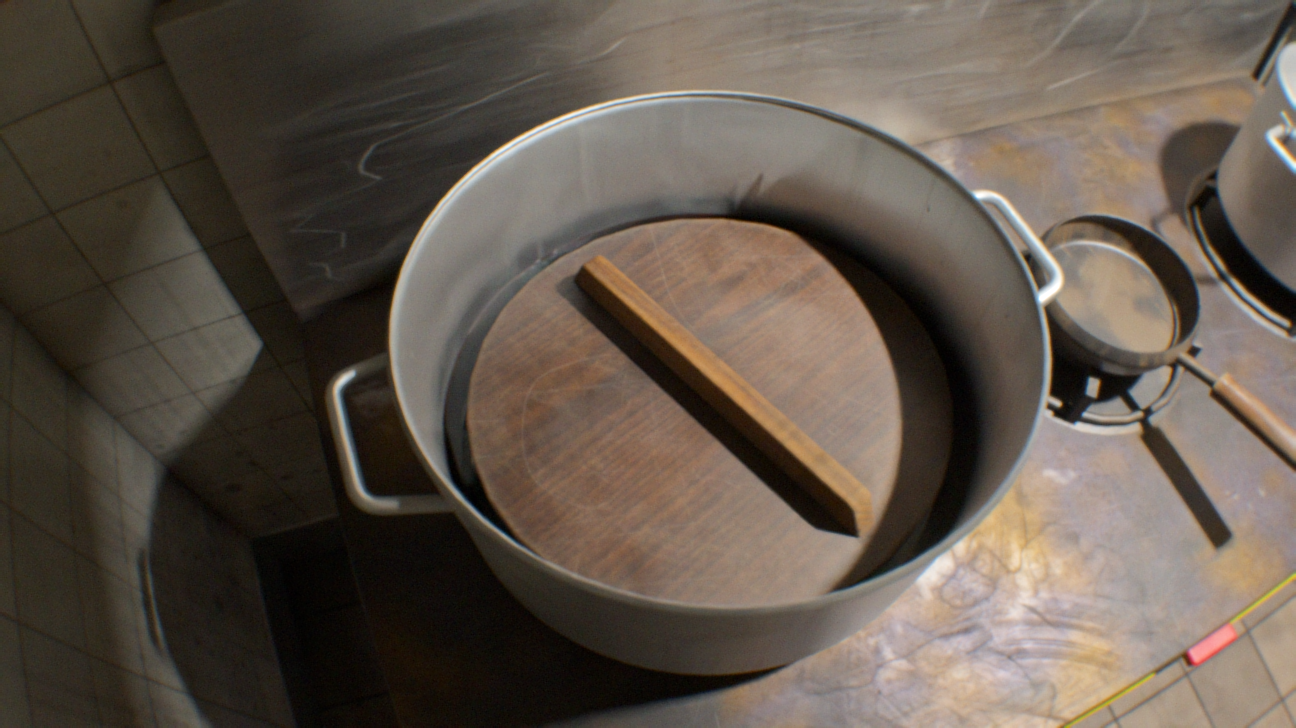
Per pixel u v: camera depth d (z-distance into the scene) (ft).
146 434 2.778
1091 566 1.978
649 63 2.128
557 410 1.767
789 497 1.661
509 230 1.882
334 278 2.359
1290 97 2.031
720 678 1.849
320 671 3.697
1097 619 1.896
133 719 1.930
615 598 1.207
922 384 1.804
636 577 1.569
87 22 1.513
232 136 1.824
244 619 3.204
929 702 1.802
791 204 2.050
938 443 1.725
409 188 2.190
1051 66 2.684
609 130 1.834
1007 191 2.699
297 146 1.930
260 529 3.655
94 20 1.518
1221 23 2.784
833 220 2.030
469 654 1.872
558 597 1.401
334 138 1.957
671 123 1.865
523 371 1.819
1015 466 1.313
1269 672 3.571
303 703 3.419
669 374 1.817
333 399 1.480
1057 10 2.446
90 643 1.892
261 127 1.840
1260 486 2.083
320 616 3.856
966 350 1.841
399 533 2.039
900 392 1.794
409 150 2.082
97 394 2.501
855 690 1.826
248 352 2.645
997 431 1.615
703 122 1.869
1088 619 1.898
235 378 2.725
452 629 1.906
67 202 1.870
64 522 2.021
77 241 1.984
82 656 1.818
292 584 3.942
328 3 1.645
